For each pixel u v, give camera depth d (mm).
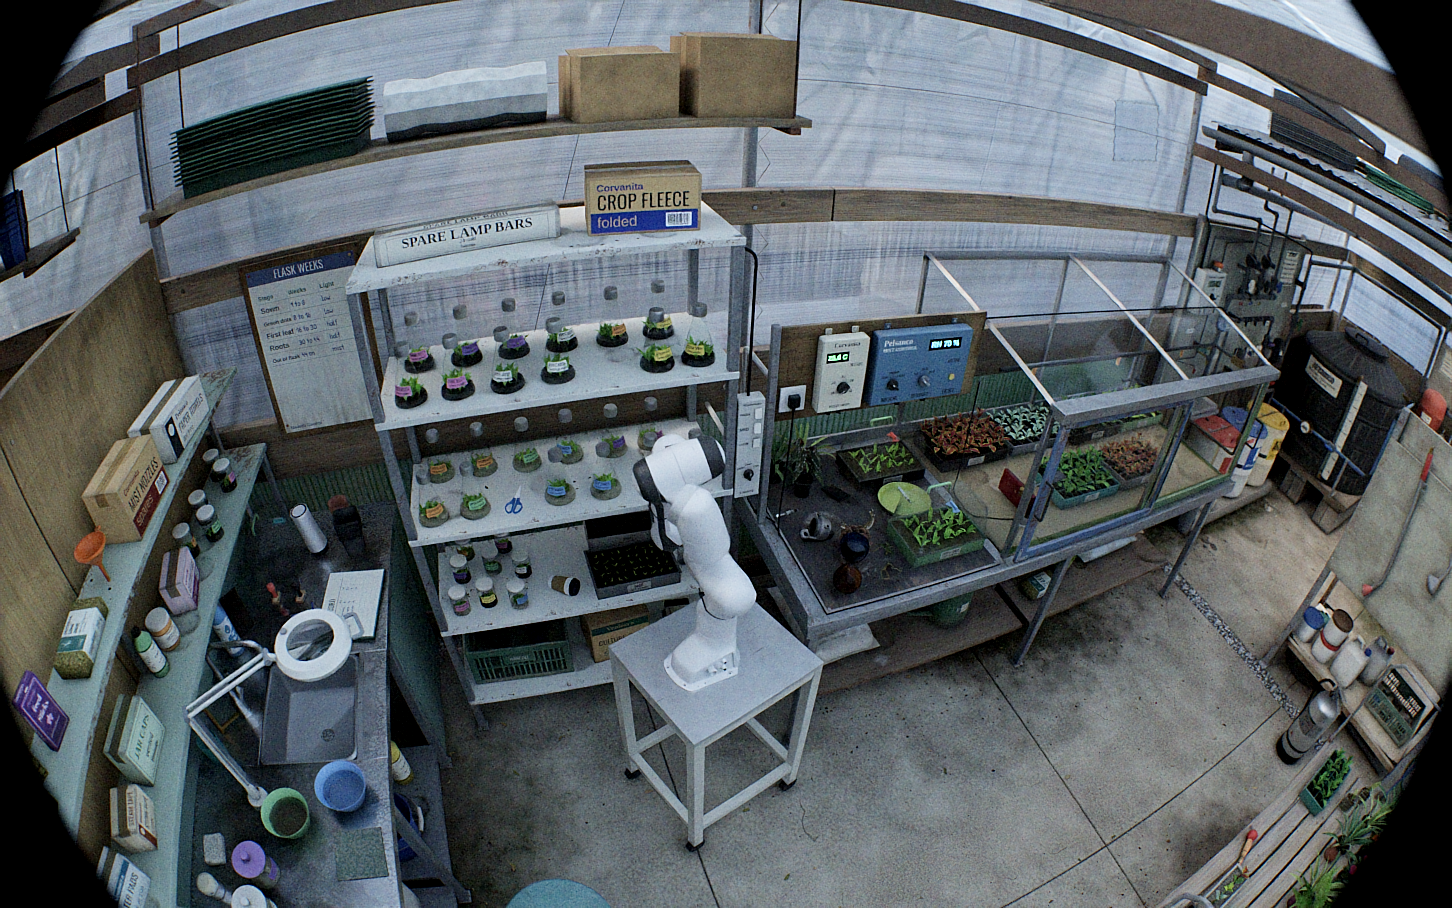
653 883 2028
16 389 833
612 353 2060
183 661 1241
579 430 2473
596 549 2490
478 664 2555
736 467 2176
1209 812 2061
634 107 1580
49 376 976
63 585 949
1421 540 1720
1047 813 2213
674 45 1684
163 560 1382
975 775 2400
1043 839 2116
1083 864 1991
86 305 1153
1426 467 1673
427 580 2037
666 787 2169
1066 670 2825
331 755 1586
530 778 2354
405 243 1573
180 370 1763
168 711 1110
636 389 1911
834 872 2077
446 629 2172
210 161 1234
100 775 876
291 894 1087
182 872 991
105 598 987
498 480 2209
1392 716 1963
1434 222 1603
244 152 1267
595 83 1502
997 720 2621
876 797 2343
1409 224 1549
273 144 1291
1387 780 1715
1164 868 1893
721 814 2088
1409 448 1814
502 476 2228
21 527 815
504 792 2287
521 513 2078
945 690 2771
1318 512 3637
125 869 683
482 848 2070
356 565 2045
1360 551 2090
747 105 1661
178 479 1363
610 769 2424
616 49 1601
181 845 1046
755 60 1596
